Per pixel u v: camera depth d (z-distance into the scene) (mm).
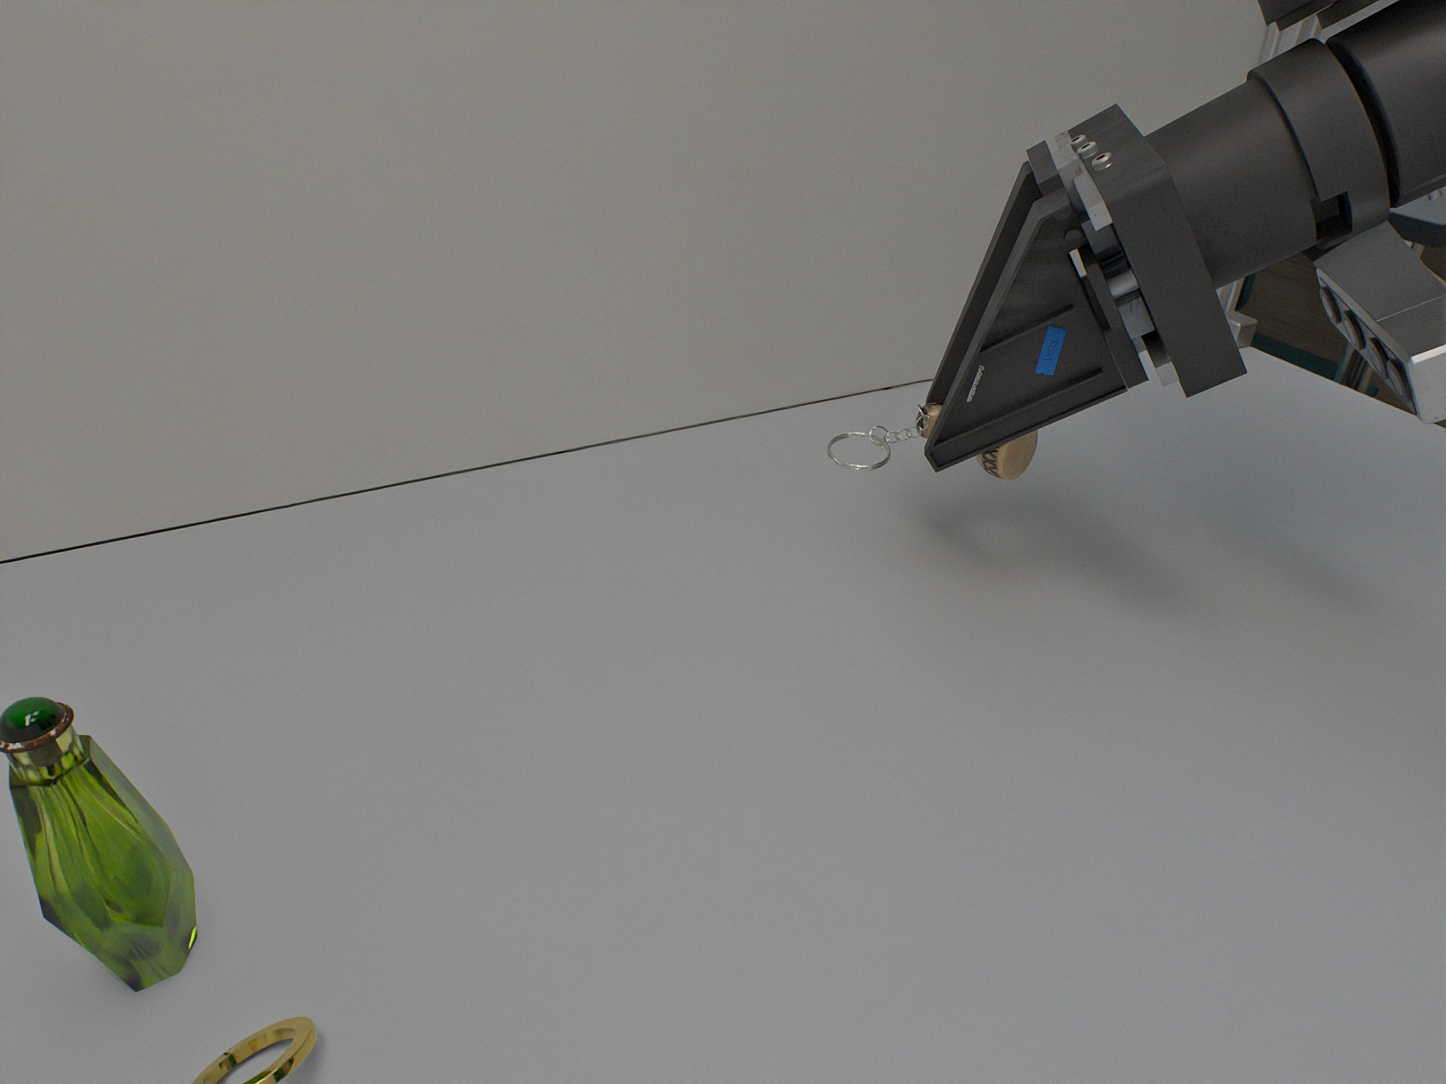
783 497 456
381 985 248
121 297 375
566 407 480
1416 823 295
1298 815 298
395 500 450
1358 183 279
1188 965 255
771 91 442
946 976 252
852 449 497
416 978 250
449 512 442
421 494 455
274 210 382
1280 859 284
